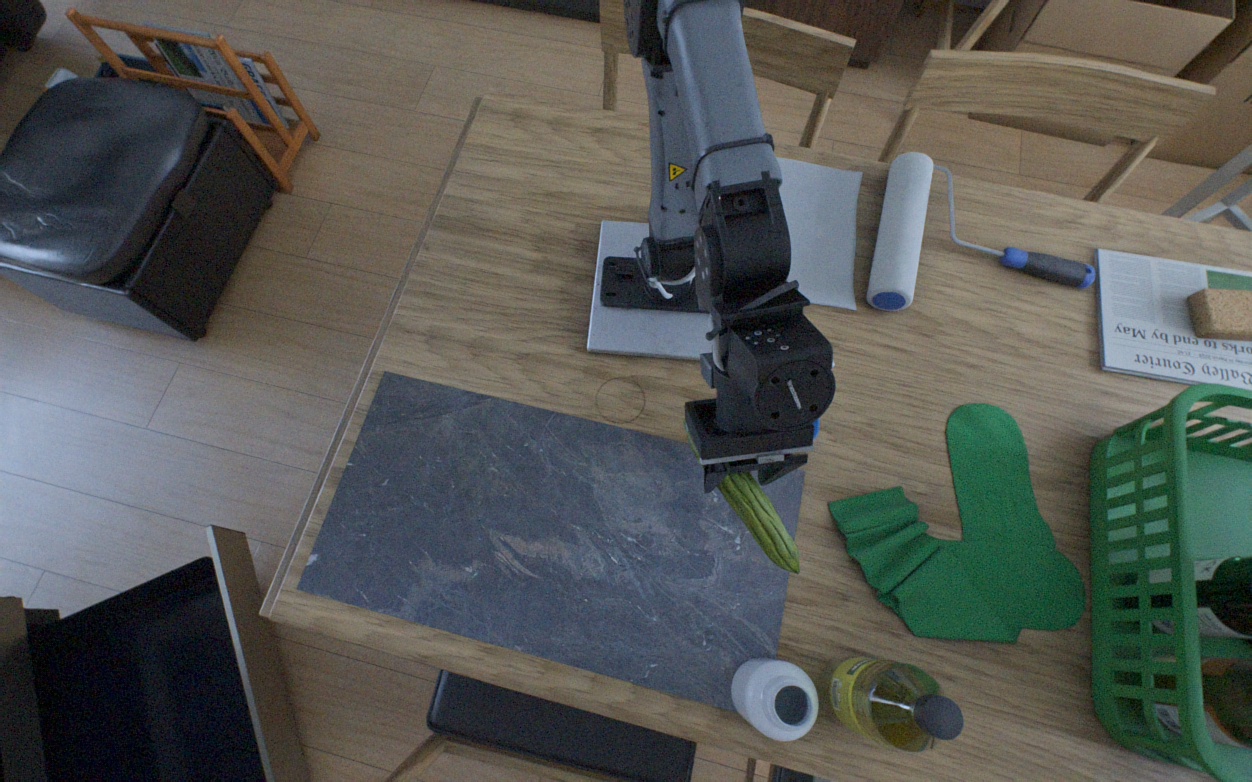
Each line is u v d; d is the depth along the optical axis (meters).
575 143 0.985
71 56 2.068
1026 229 0.920
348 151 1.921
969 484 0.794
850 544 0.767
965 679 0.722
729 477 0.633
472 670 0.733
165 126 1.469
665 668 0.730
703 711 0.715
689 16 0.473
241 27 2.100
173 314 1.565
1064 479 0.797
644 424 0.830
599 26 2.076
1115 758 0.693
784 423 0.454
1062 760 0.694
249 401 1.654
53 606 1.489
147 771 1.332
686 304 0.861
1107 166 1.860
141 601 1.420
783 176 0.957
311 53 2.056
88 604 1.489
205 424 1.635
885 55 2.016
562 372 0.856
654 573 0.765
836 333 0.869
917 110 1.067
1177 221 0.921
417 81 2.010
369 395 0.850
